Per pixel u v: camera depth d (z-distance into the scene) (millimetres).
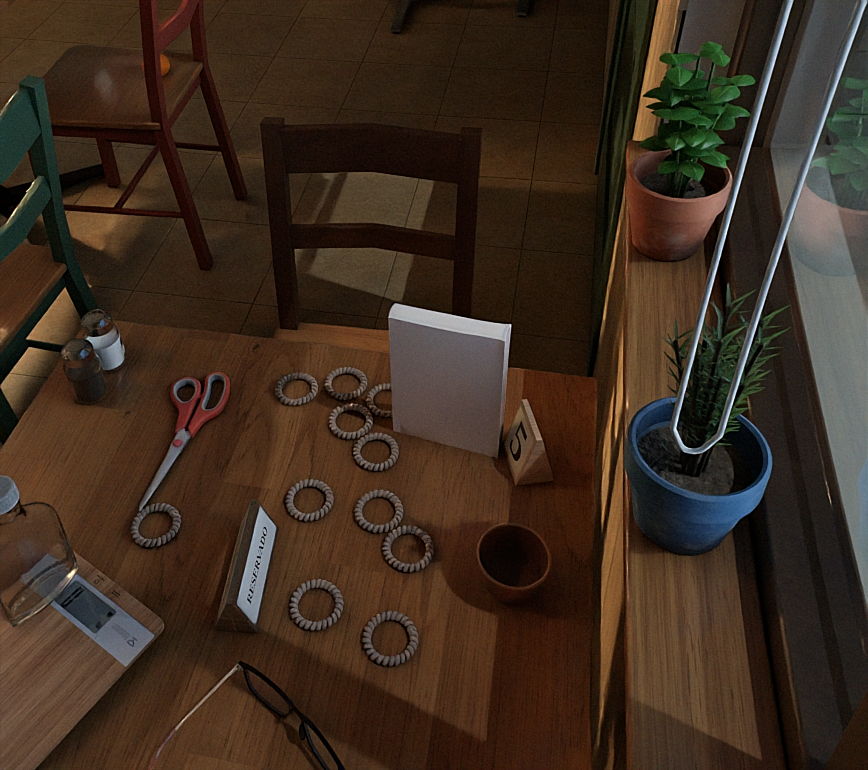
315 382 1177
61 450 1127
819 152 809
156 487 1067
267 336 2327
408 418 1093
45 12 3852
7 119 1535
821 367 736
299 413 1148
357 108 3156
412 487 1055
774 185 954
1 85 3398
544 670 892
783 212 905
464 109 3111
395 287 2442
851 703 624
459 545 996
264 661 913
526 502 1032
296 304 1652
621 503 1150
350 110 3149
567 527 1006
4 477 864
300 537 1014
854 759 553
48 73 2473
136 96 2360
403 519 1024
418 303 2389
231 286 2482
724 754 659
